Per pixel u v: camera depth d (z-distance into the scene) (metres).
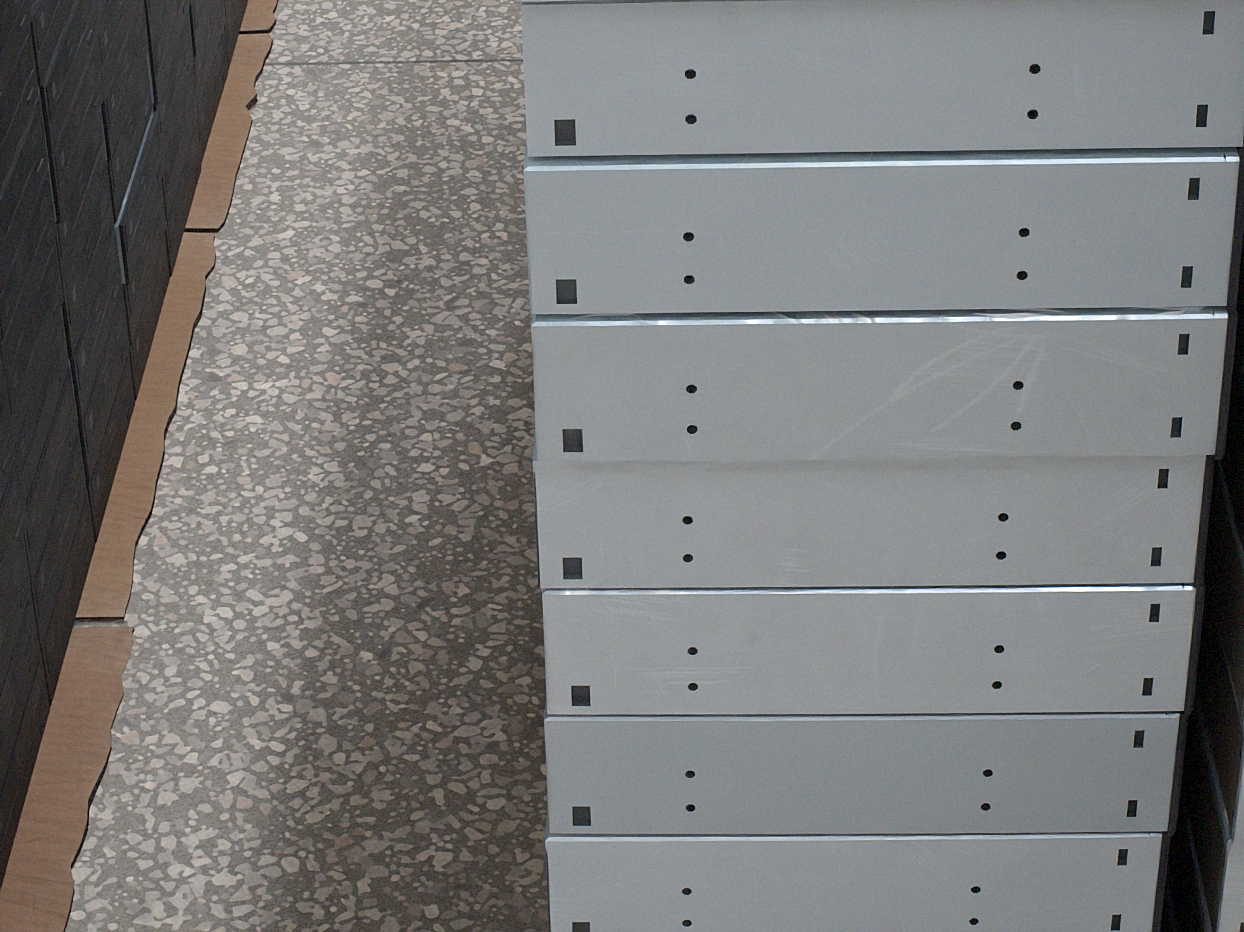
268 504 1.783
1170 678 0.777
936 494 0.754
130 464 1.815
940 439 0.741
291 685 1.634
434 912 1.472
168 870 1.510
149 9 1.915
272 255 2.034
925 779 0.801
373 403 1.870
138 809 1.552
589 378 0.740
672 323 0.730
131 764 1.583
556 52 0.700
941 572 0.766
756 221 0.716
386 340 1.932
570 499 0.763
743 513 0.761
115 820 1.545
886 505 0.757
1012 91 0.696
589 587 0.776
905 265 0.719
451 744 1.583
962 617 0.773
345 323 1.953
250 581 1.718
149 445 1.830
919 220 0.712
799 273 0.722
